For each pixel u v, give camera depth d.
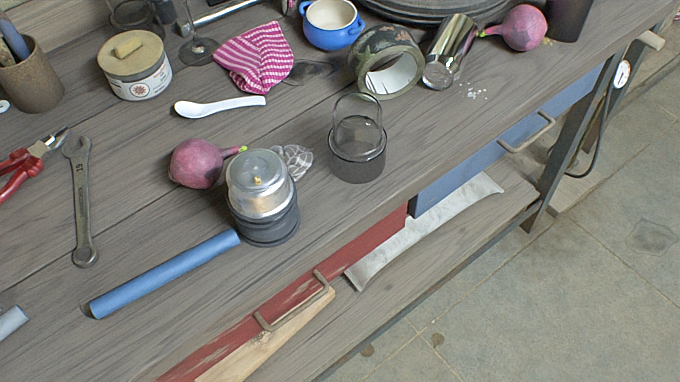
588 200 1.810
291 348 1.365
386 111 0.898
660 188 1.827
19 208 0.816
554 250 1.714
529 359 1.532
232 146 0.868
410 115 0.892
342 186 0.820
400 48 0.830
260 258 0.759
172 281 0.743
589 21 1.003
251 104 0.904
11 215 0.809
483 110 0.893
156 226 0.792
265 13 1.042
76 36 1.015
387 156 0.848
